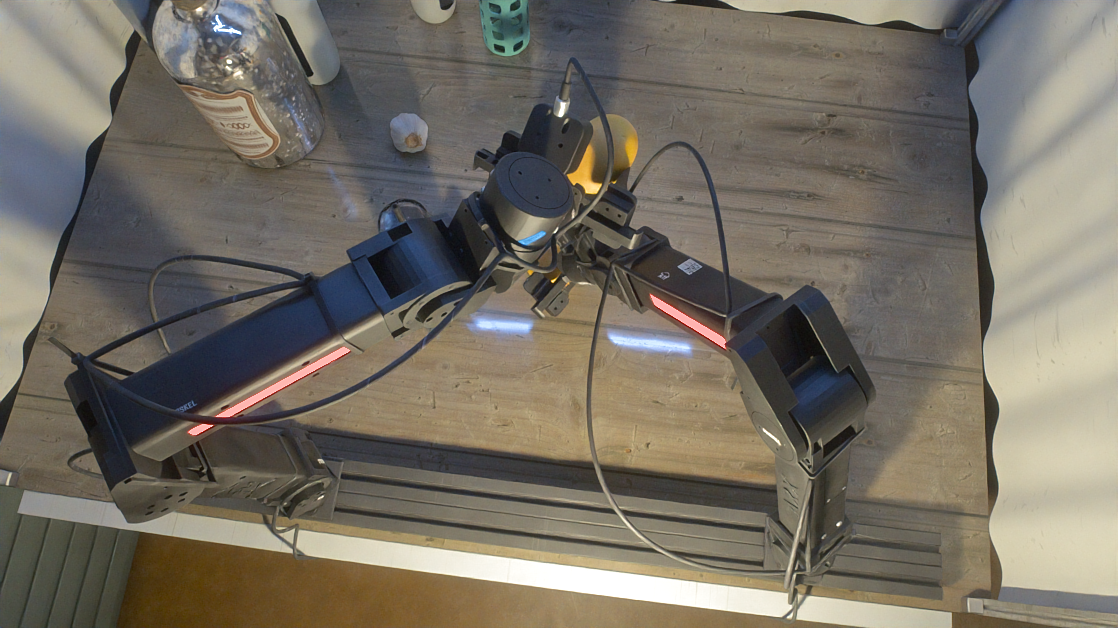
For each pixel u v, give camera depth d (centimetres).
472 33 116.0
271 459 70.1
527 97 112.5
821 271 104.5
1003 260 102.0
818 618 91.0
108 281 103.0
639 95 112.8
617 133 68.5
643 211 107.0
